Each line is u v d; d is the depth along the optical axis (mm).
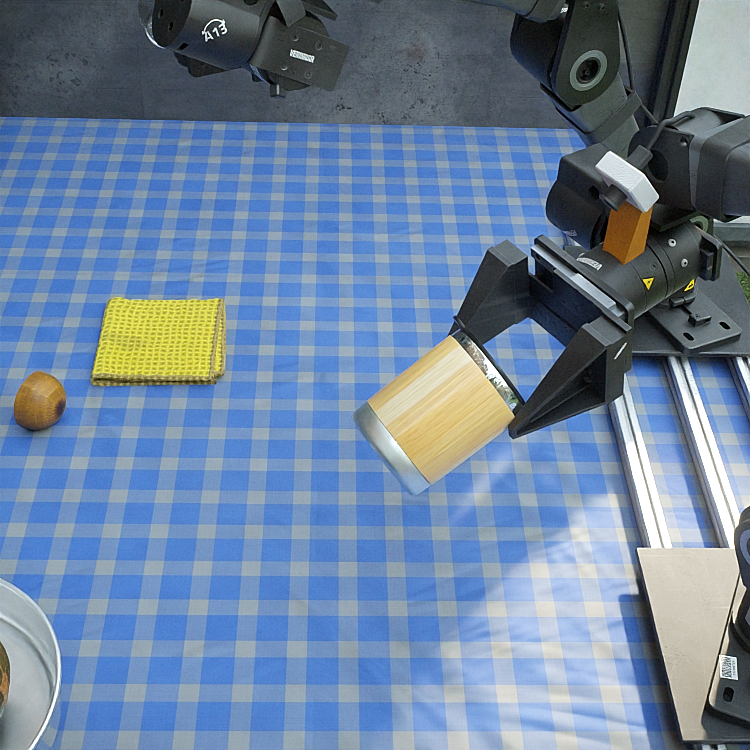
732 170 800
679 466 1164
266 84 1594
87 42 1549
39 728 922
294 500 1112
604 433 1195
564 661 988
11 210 1450
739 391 1244
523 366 1267
